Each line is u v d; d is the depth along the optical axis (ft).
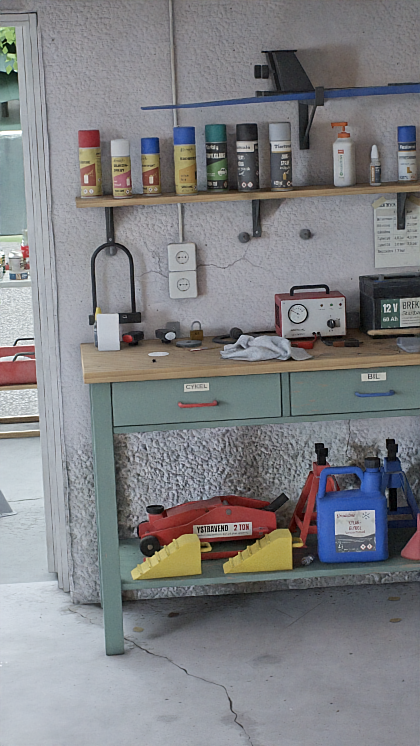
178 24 16.472
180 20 16.468
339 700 14.631
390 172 16.943
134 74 16.523
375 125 16.842
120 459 17.226
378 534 16.138
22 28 17.226
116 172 16.218
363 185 16.600
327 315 16.503
